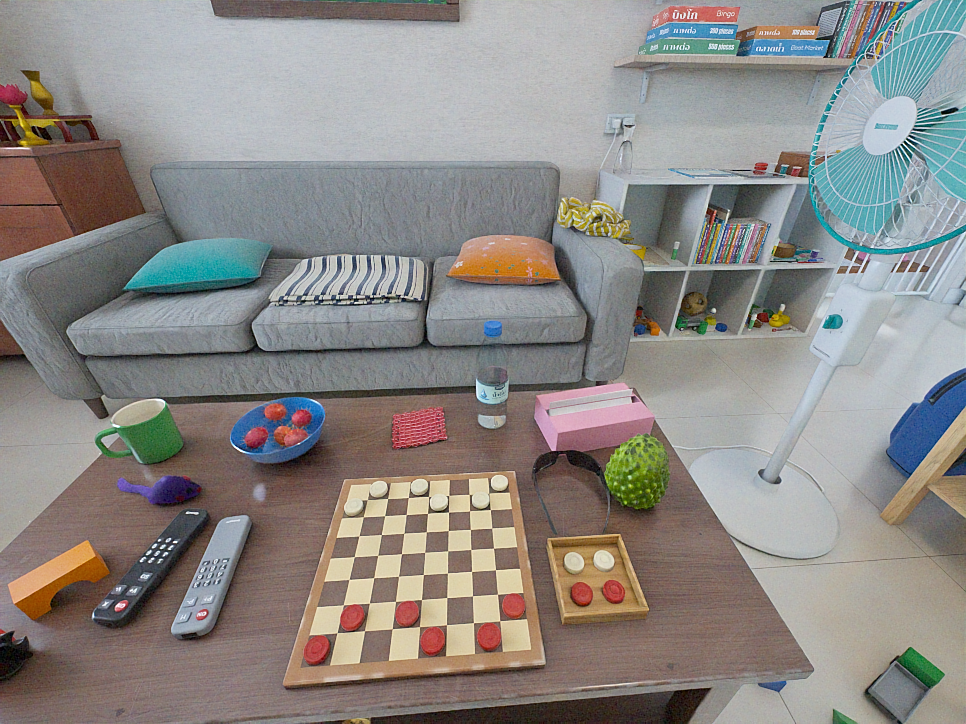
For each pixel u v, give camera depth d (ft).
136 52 5.310
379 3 5.157
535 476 2.262
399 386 4.907
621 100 5.993
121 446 2.584
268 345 4.394
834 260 6.355
